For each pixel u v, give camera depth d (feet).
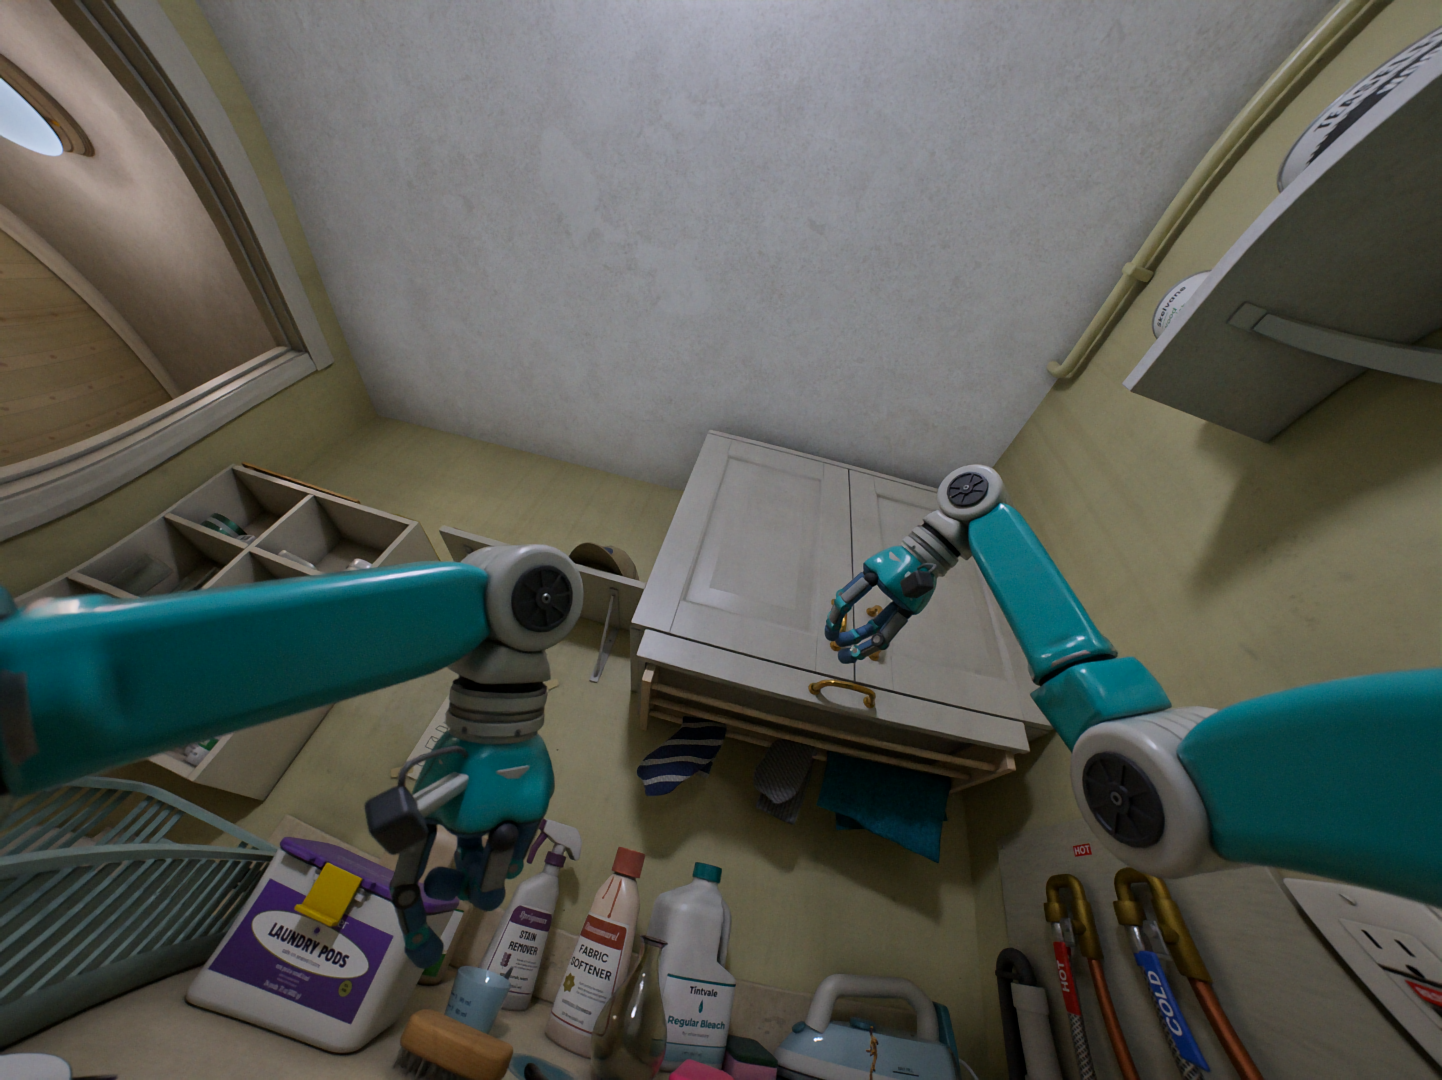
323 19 2.229
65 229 3.810
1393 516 1.087
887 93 2.084
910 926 2.253
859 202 2.523
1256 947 1.102
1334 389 1.257
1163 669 1.703
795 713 2.733
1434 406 1.074
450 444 4.706
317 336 3.785
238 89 2.550
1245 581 1.439
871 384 3.385
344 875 1.140
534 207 2.933
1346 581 1.144
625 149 2.567
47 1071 0.669
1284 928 1.064
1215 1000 1.112
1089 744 0.806
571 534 4.046
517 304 3.532
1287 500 1.345
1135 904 1.387
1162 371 1.397
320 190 3.048
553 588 0.823
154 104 2.323
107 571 2.474
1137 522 2.047
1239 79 1.687
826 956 2.118
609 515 4.294
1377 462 1.139
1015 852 2.160
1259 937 1.101
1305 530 1.273
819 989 1.781
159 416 2.772
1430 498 1.040
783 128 2.325
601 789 2.600
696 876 2.015
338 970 1.014
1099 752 0.779
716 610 2.470
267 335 4.331
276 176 2.956
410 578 0.635
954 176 2.292
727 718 2.413
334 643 0.540
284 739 2.253
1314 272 1.070
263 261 3.097
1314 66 1.566
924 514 3.410
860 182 2.442
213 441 3.122
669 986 1.576
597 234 3.001
